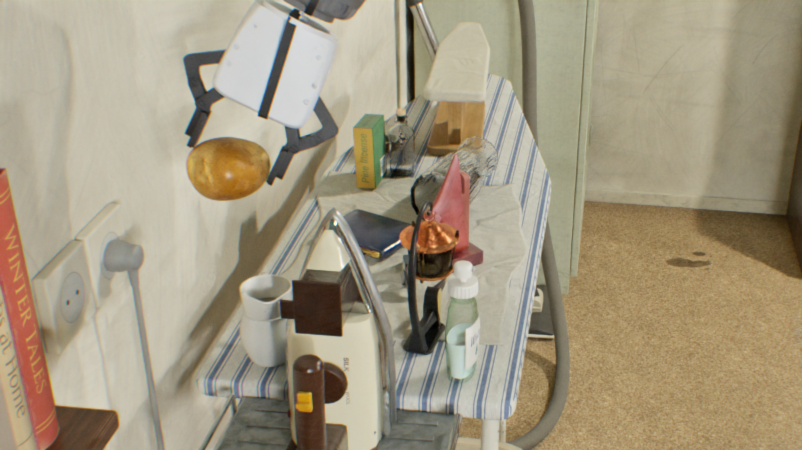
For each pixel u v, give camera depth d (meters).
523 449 2.484
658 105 3.543
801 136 3.476
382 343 1.103
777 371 2.837
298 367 0.996
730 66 3.459
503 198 1.652
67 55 1.067
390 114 2.708
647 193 3.683
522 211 1.619
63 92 1.064
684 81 3.497
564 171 2.968
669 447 2.542
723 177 3.641
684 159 3.624
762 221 3.623
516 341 1.303
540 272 3.124
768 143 3.569
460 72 1.818
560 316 2.787
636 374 2.804
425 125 1.911
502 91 2.079
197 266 1.461
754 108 3.517
